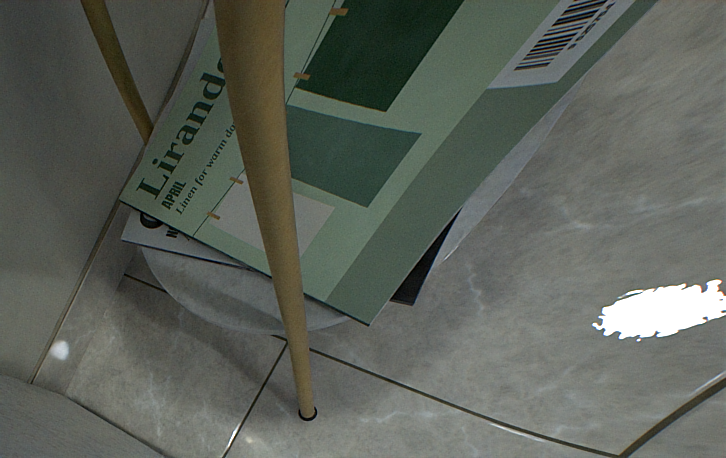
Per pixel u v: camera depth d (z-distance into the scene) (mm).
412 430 464
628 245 430
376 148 321
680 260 421
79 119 462
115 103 492
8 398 362
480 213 302
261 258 344
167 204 385
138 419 595
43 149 443
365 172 321
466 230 303
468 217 304
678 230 425
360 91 331
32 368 579
